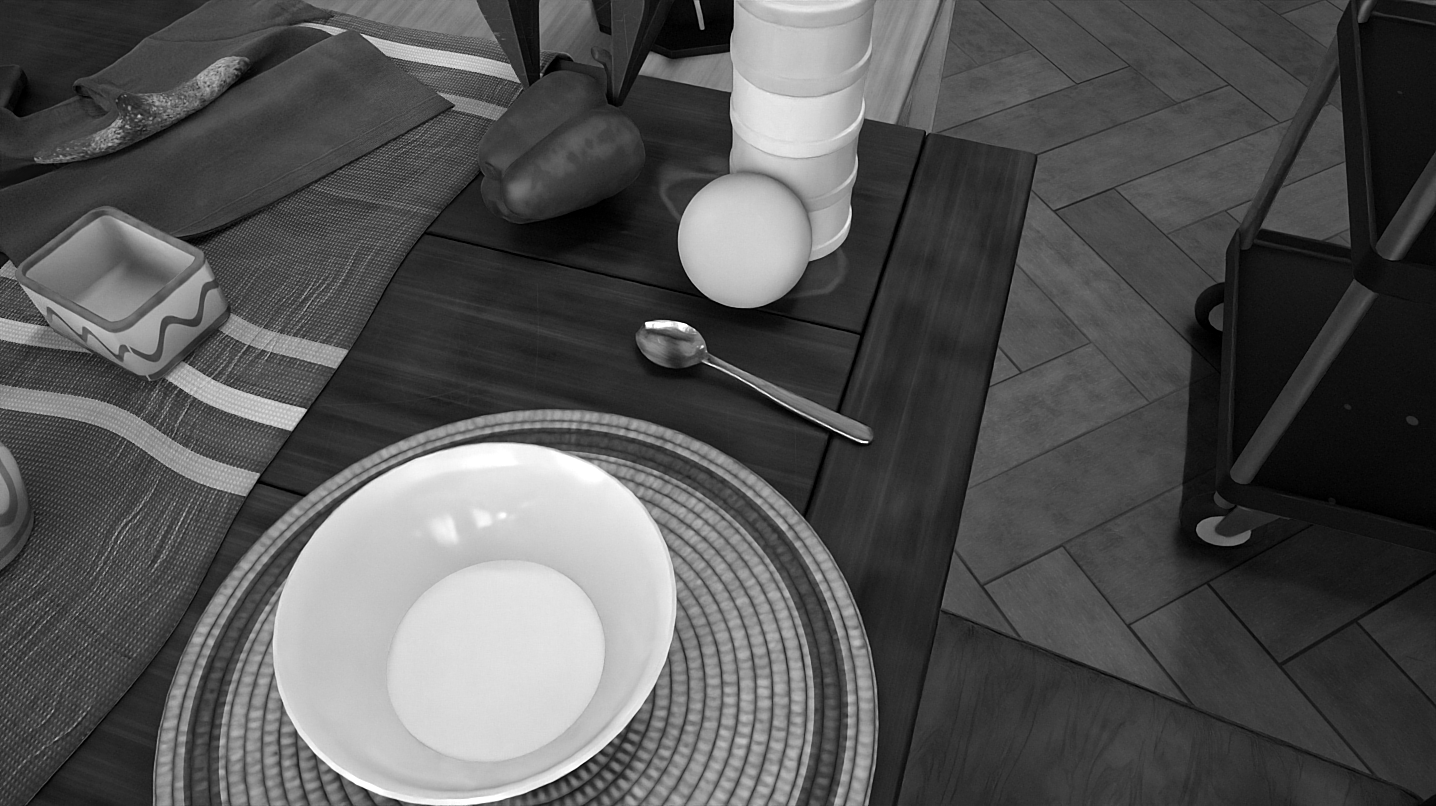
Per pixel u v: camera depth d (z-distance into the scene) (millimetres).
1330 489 1228
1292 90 1931
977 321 580
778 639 463
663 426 538
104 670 457
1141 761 722
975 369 559
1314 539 1362
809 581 480
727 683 451
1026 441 1457
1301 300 1408
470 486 456
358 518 436
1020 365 1538
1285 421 1114
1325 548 1354
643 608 426
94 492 513
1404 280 939
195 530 499
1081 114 1886
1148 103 1906
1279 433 1131
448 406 545
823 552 489
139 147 658
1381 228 986
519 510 461
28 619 472
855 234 621
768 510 502
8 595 479
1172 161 1810
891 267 604
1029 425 1473
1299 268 1444
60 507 508
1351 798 706
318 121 679
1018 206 635
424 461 445
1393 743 1200
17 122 679
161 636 466
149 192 633
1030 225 1714
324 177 650
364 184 646
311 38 725
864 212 632
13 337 573
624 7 568
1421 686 1241
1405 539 1190
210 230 615
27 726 441
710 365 549
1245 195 1758
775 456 526
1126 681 771
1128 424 1474
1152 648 1272
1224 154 1821
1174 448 1449
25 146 664
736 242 546
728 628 466
